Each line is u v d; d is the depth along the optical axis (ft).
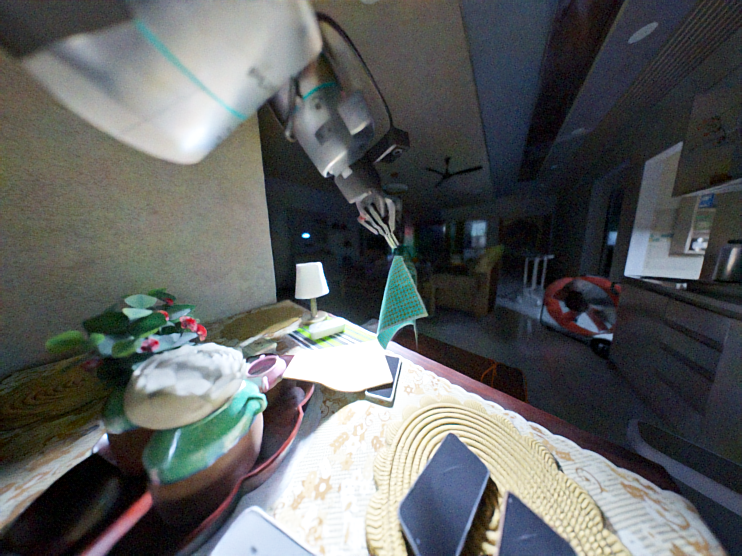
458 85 5.314
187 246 2.547
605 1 3.317
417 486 0.808
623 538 0.691
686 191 3.687
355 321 7.763
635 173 6.565
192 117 0.479
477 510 0.751
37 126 1.689
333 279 17.049
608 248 17.813
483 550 0.655
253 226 3.199
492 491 0.811
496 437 1.031
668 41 3.995
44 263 1.758
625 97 5.534
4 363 1.645
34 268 1.722
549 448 0.996
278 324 2.553
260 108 6.113
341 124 0.703
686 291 2.799
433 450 0.978
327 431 1.101
